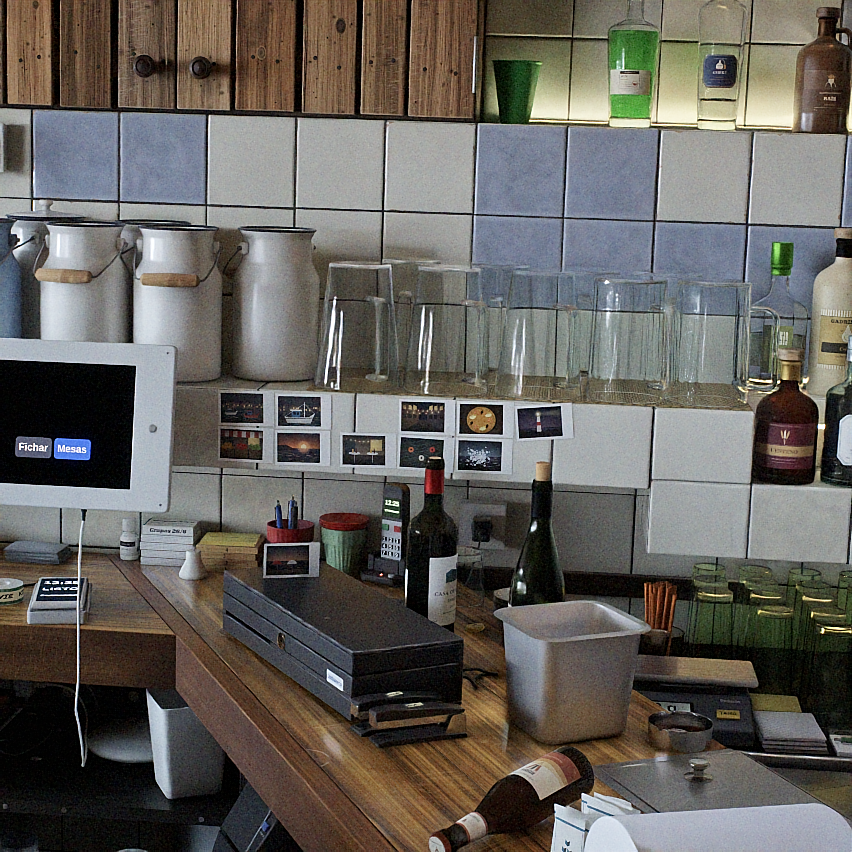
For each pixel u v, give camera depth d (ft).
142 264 8.423
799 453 8.118
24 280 8.816
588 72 9.318
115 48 9.062
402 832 6.070
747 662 8.487
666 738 6.969
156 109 9.102
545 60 9.329
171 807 8.547
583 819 5.443
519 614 7.291
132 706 9.934
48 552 9.705
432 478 8.085
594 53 9.299
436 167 8.993
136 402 8.078
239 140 9.066
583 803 5.665
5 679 9.323
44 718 9.795
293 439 8.296
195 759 8.615
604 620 7.367
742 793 6.535
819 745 7.979
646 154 8.881
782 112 9.258
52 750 9.287
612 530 9.729
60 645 8.484
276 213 9.112
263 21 8.910
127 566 9.733
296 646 7.654
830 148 8.789
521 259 9.031
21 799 8.586
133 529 9.857
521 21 9.306
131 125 9.106
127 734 9.254
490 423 8.193
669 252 8.953
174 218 9.168
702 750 6.988
